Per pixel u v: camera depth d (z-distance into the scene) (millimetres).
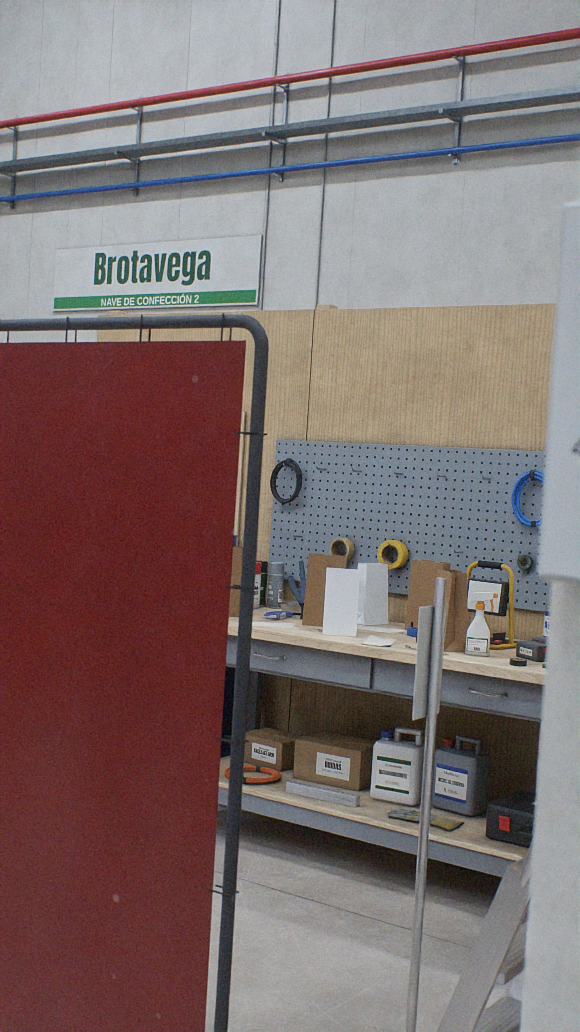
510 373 4799
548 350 4709
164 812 2261
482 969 2242
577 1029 946
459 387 4925
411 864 4671
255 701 5362
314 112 12307
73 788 2382
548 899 959
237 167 12857
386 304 11831
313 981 3546
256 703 5362
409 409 5055
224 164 12954
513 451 4768
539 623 4729
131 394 2303
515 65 11071
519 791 4435
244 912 4061
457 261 11399
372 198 11922
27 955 2457
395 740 4639
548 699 959
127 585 2308
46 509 2429
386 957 3756
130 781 2309
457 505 4905
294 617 5016
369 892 4330
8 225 14827
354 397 5206
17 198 14560
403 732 4625
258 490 2142
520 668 4010
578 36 10574
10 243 14807
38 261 14534
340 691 5244
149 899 2282
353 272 12044
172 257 13320
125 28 13753
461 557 4895
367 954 3770
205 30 13102
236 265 12825
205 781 2203
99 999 2350
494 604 4479
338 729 5250
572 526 885
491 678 4101
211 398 2200
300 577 4962
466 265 11347
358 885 4396
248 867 4520
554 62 10859
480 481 4847
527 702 4027
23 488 2461
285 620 4899
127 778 2313
